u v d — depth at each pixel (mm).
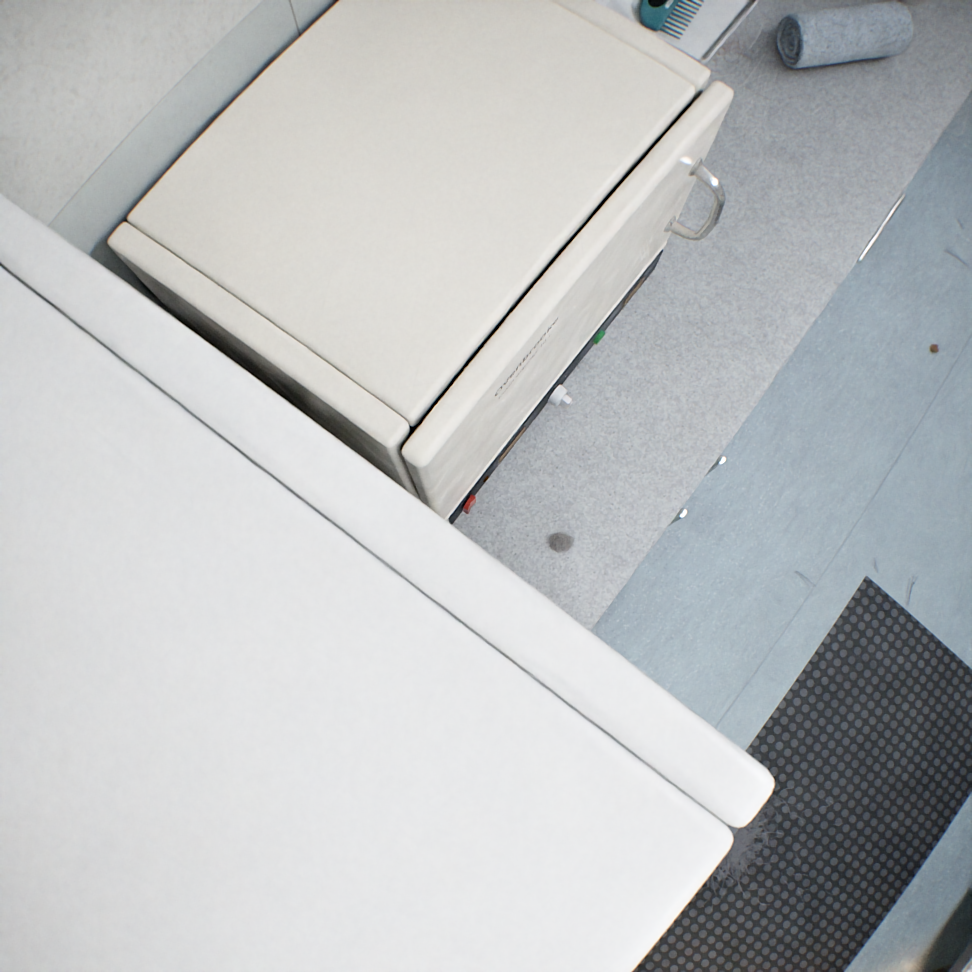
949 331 1804
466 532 908
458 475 710
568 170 564
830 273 919
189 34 526
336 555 315
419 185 564
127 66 500
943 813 1740
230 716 312
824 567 1779
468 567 314
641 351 916
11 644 315
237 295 564
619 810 308
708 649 1773
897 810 1743
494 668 312
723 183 926
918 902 1735
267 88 571
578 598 903
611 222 563
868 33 867
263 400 319
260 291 562
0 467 319
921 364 1801
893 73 934
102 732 312
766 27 939
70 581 316
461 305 559
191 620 314
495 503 909
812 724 1756
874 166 926
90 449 318
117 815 311
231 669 313
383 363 558
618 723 311
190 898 308
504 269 560
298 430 317
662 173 567
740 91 934
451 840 309
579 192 563
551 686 314
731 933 1735
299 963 307
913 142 928
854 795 1747
